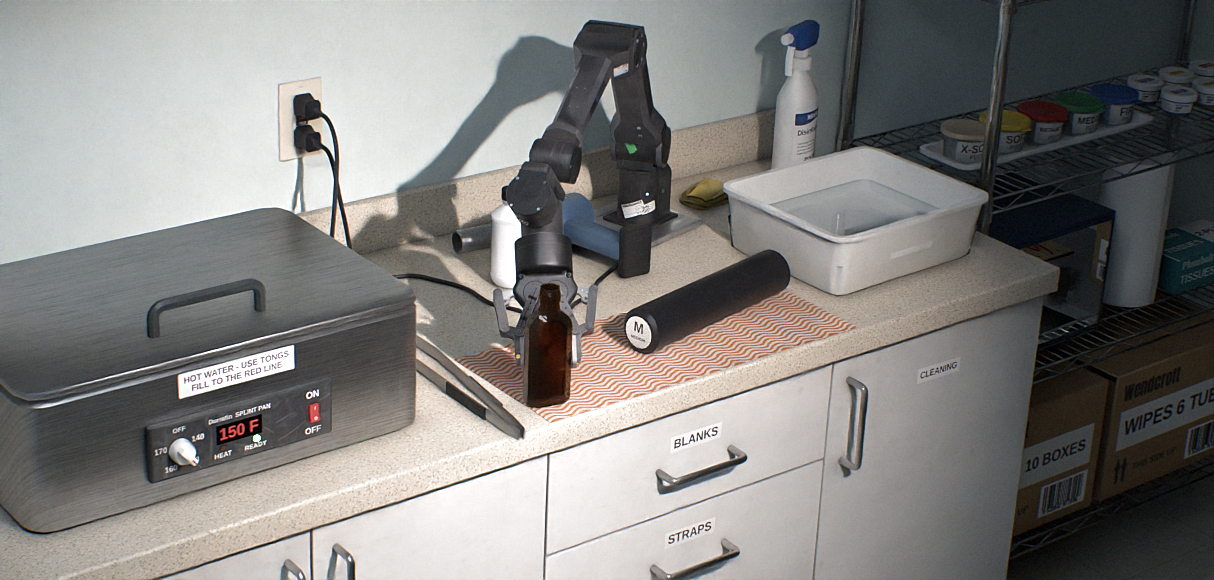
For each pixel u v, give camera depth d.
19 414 2.337
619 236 3.109
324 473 2.551
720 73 3.524
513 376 2.812
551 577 2.814
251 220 2.804
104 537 2.394
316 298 2.584
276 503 2.480
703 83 3.508
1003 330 3.238
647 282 3.119
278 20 2.969
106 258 2.668
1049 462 3.888
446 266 3.141
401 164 3.184
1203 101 3.960
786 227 3.127
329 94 3.063
